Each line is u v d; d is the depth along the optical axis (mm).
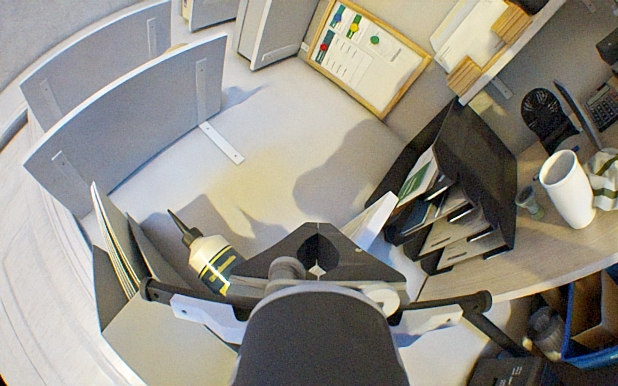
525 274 299
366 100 791
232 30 784
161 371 135
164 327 160
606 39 116
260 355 50
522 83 463
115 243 193
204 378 150
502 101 531
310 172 613
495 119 575
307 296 72
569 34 290
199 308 85
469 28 411
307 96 740
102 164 324
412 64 620
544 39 350
